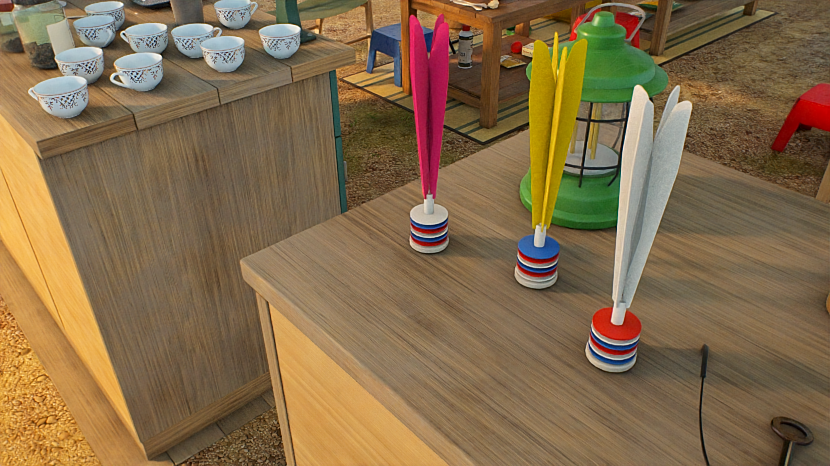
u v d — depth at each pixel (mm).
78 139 1161
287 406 643
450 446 421
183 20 1582
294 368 588
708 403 443
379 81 3586
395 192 673
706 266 565
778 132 3020
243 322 1628
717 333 498
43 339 1972
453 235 609
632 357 465
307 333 529
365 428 518
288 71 1385
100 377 1693
